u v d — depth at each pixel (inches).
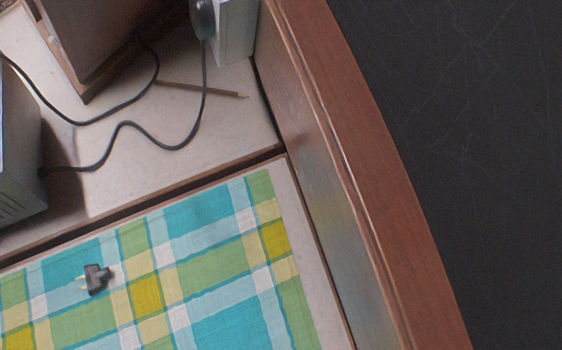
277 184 20.20
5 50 20.32
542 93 6.17
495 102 7.44
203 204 19.05
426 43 9.28
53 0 13.93
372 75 12.41
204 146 20.28
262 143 20.93
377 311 9.68
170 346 16.28
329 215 11.54
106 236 17.54
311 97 10.87
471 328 9.96
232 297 17.64
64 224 17.35
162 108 20.68
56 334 15.33
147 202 18.98
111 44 19.26
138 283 17.04
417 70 9.99
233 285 17.85
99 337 15.75
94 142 19.24
